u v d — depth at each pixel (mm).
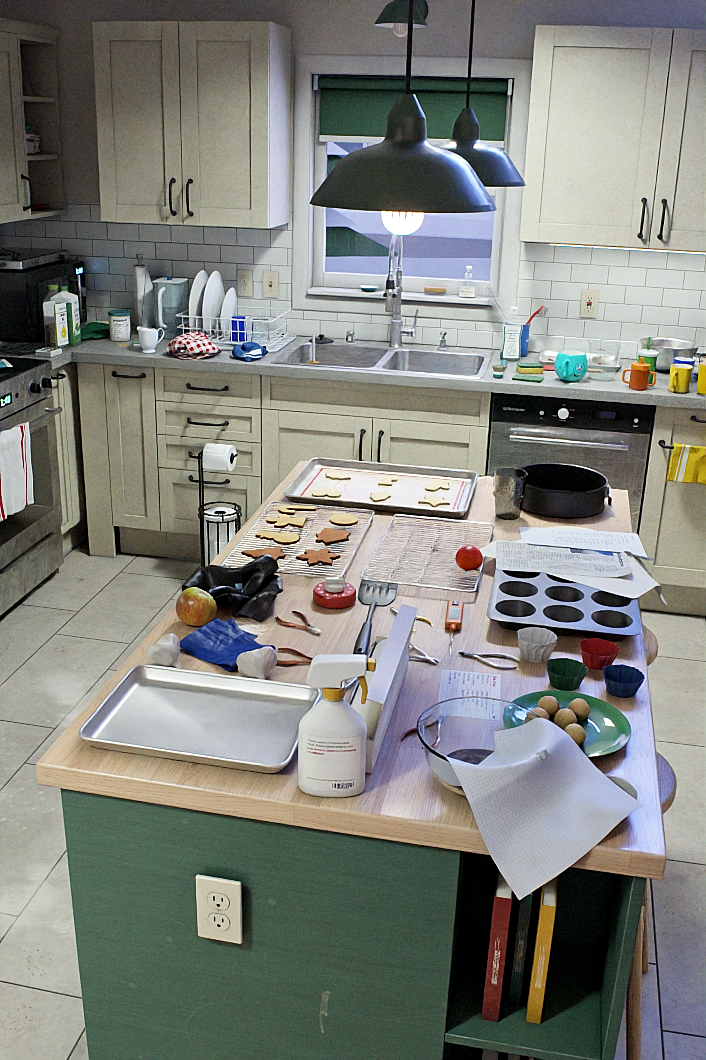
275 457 4247
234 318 4336
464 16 4063
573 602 2017
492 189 4343
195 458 4276
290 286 4589
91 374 4283
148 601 4172
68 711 3379
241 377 4155
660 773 2035
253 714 1665
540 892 1593
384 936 1519
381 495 2640
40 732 3256
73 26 4380
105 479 4442
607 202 3892
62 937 2434
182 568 4490
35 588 4255
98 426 4360
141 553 4609
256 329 4289
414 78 4249
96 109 4148
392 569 2180
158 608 4115
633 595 2051
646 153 3796
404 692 1746
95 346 4335
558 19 3999
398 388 4040
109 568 4467
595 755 1549
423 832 1424
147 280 4573
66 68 4450
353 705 1599
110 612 4069
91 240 4699
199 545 4536
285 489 2622
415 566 2249
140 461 4387
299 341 4526
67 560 4535
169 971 1633
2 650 3751
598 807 1410
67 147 4573
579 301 4361
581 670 1789
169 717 1649
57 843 2756
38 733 3251
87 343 4390
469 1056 1876
